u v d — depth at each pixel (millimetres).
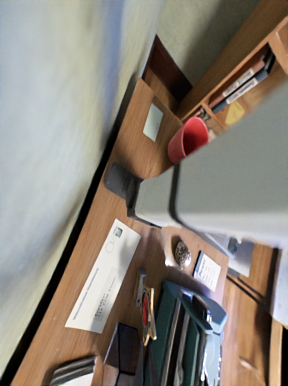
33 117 66
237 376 1728
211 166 73
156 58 1058
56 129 87
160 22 900
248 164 54
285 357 2095
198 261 436
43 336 272
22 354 425
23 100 59
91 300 302
